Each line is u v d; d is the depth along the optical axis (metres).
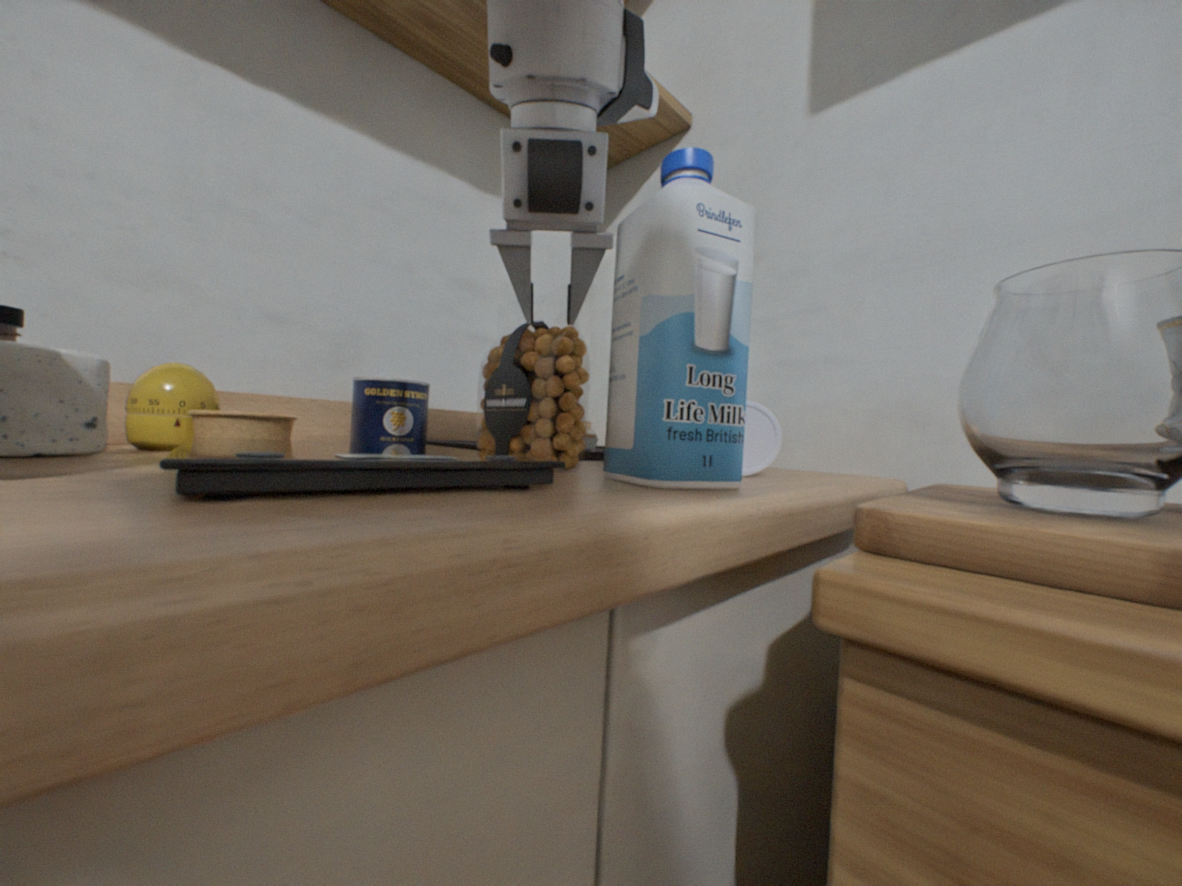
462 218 0.677
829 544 0.395
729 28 0.683
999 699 0.143
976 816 0.146
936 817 0.153
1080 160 0.422
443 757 0.149
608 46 0.288
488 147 0.703
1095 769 0.129
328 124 0.552
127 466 0.255
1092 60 0.419
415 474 0.199
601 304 0.850
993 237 0.464
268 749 0.115
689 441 0.277
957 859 0.149
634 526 0.183
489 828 0.162
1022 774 0.139
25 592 0.077
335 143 0.558
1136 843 0.123
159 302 0.455
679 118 0.704
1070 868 0.132
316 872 0.124
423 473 0.201
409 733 0.141
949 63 0.494
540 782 0.178
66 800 0.092
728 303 0.286
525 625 0.144
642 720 0.222
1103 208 0.411
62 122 0.407
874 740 0.167
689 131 0.727
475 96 0.679
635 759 0.219
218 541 0.109
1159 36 0.392
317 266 0.550
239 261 0.498
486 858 0.162
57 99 0.405
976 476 0.466
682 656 0.244
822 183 0.582
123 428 0.428
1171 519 0.209
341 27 0.557
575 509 0.183
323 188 0.551
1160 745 0.121
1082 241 0.420
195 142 0.469
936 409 0.491
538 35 0.273
